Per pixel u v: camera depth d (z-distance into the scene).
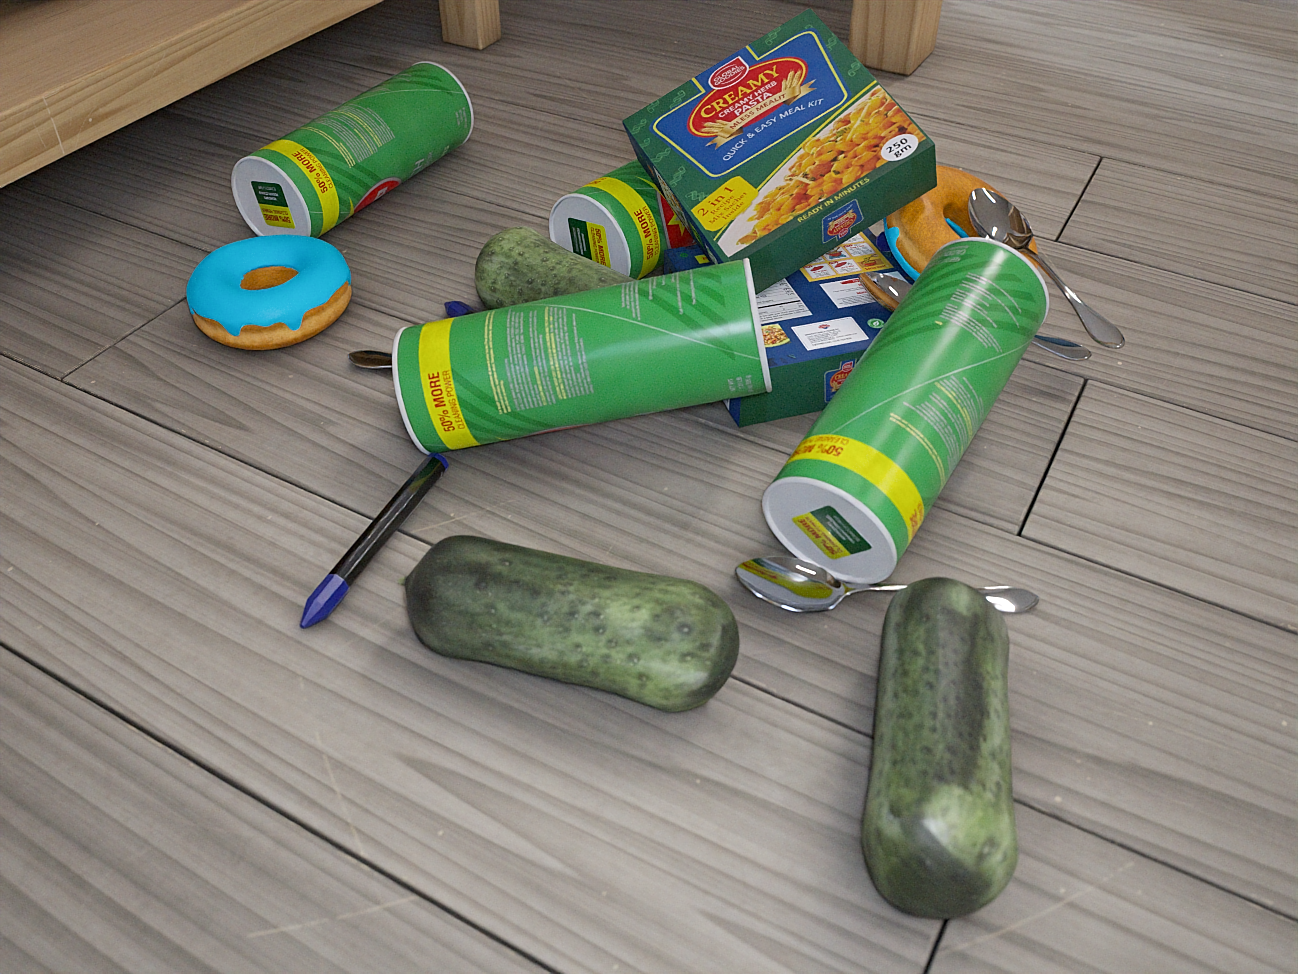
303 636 0.495
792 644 0.492
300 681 0.476
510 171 0.822
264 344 0.642
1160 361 0.648
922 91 0.930
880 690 0.430
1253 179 0.818
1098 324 0.583
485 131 0.873
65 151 0.667
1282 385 0.632
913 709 0.403
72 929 0.394
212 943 0.391
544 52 0.992
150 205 0.787
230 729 0.458
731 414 0.609
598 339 0.527
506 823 0.426
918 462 0.487
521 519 0.550
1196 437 0.596
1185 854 0.416
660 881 0.409
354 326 0.674
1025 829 0.424
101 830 0.423
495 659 0.458
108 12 0.741
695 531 0.544
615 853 0.417
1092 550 0.534
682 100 0.646
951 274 0.544
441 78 0.798
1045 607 0.508
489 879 0.409
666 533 0.543
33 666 0.482
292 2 0.784
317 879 0.409
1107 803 0.432
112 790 0.436
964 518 0.551
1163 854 0.416
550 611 0.442
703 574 0.523
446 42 1.007
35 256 0.737
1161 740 0.454
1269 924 0.394
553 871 0.412
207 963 0.385
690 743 0.454
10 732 0.456
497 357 0.534
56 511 0.554
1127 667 0.482
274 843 0.420
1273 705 0.466
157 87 0.710
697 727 0.459
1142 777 0.441
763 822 0.427
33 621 0.501
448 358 0.538
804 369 0.589
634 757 0.449
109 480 0.571
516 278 0.639
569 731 0.458
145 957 0.386
